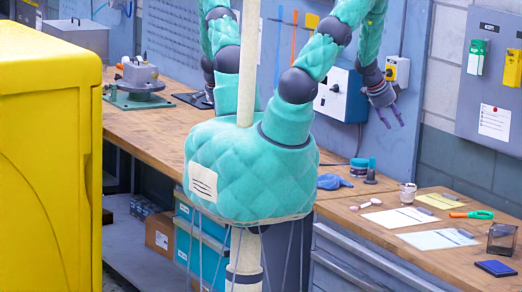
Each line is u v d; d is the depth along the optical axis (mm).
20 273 4738
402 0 4391
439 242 3719
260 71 5347
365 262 3845
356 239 3876
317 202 4072
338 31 3455
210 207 3644
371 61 3733
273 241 4321
